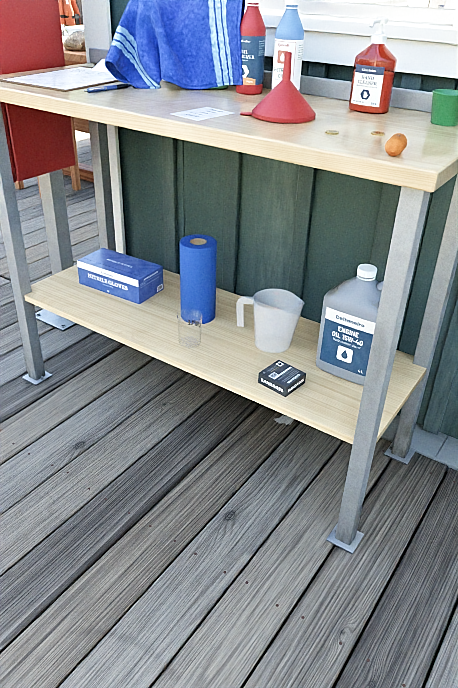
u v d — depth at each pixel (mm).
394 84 1445
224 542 1438
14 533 1443
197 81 1444
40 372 1958
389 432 1798
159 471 1632
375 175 980
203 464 1660
